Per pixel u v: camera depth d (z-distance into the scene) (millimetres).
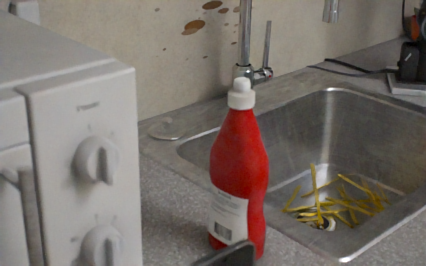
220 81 1260
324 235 818
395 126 1244
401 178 1259
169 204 883
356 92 1297
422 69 1313
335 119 1335
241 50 1161
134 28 1070
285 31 1352
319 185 1289
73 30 989
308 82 1342
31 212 509
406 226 847
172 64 1156
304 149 1314
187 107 1206
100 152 567
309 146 1324
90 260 612
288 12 1338
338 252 785
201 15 1167
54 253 596
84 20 997
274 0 1295
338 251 787
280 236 818
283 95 1269
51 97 539
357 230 831
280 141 1251
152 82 1137
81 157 567
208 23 1186
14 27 700
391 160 1268
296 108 1259
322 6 1414
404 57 1315
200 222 843
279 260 771
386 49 1582
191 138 1079
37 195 568
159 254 776
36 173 557
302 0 1358
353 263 769
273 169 1259
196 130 1105
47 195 569
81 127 571
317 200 1174
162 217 852
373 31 1594
